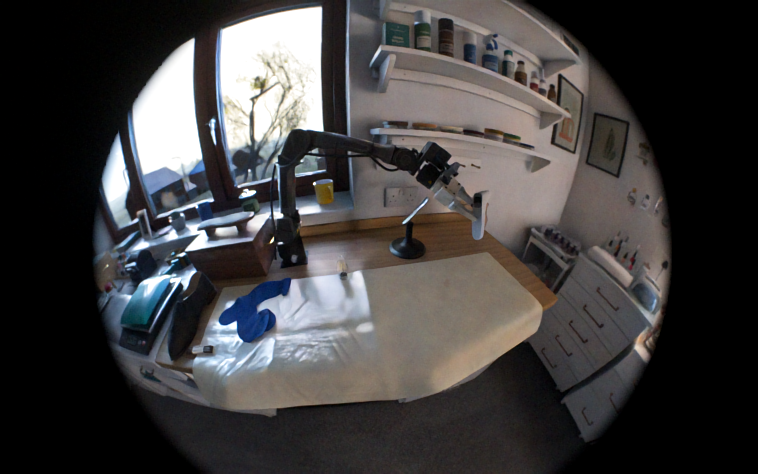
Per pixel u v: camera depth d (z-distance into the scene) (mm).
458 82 518
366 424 824
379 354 369
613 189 625
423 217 851
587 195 845
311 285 544
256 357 341
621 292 444
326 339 400
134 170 451
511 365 1056
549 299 469
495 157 755
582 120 657
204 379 268
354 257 660
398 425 818
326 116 712
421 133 506
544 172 854
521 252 1225
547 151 773
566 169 870
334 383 332
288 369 329
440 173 487
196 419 584
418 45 360
